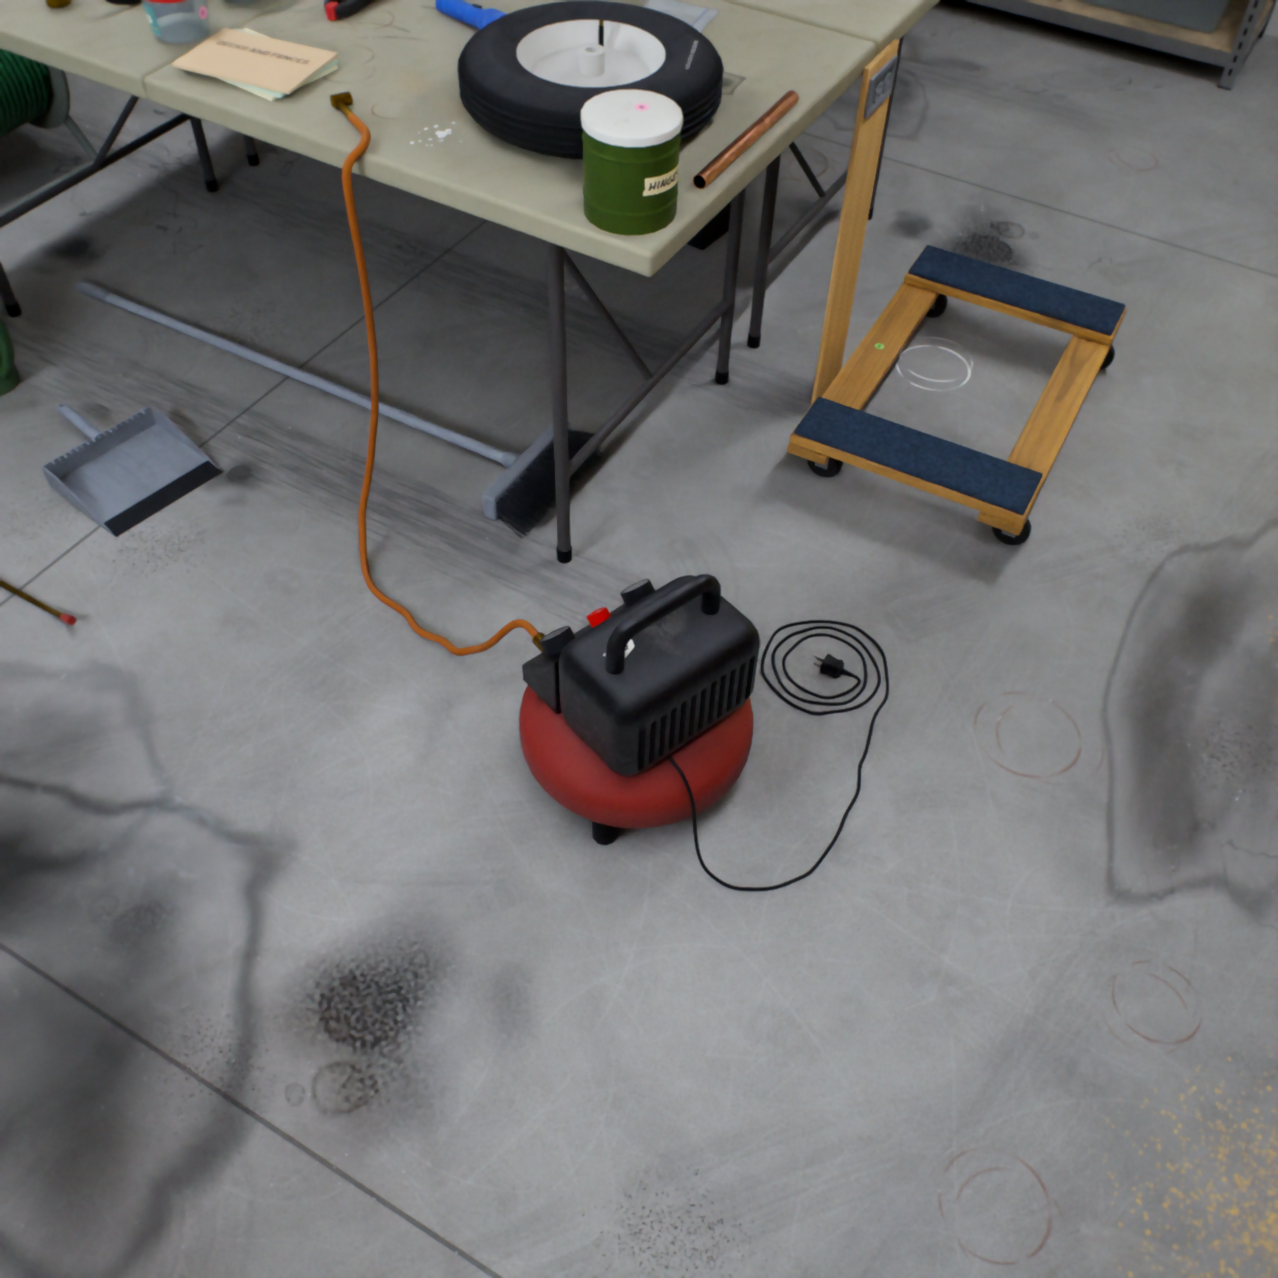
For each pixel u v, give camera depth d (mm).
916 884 1898
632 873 1896
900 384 2693
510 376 2672
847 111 3486
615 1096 1675
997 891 1895
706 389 2662
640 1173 1611
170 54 1998
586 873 1894
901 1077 1703
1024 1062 1722
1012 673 2175
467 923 1834
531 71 1883
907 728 2091
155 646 2158
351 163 1804
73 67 2011
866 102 2129
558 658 1763
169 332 2737
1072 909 1878
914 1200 1599
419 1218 1567
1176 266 3026
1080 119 3498
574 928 1834
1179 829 1973
